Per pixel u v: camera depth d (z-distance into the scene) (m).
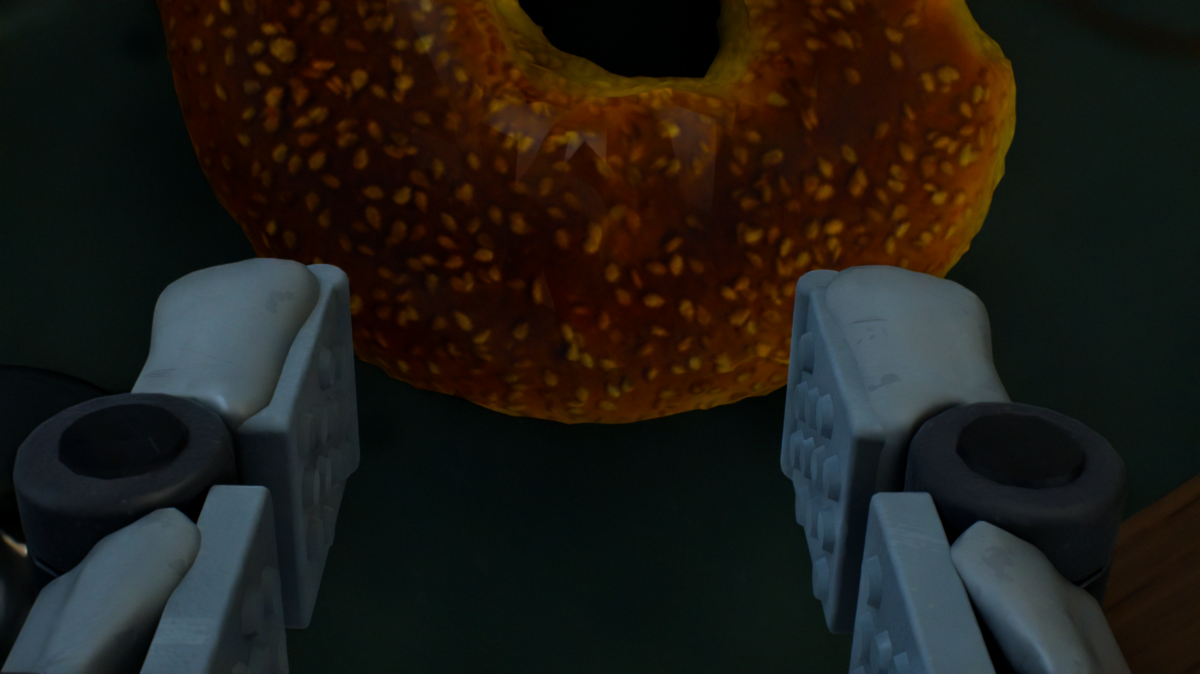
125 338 0.214
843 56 0.188
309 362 0.109
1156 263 0.208
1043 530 0.094
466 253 0.184
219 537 0.092
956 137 0.189
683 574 0.210
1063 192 0.209
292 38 0.183
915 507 0.096
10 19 0.216
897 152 0.187
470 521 0.211
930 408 0.104
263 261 0.119
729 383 0.192
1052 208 0.209
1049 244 0.209
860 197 0.187
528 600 0.210
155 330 0.114
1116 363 0.208
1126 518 0.207
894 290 0.116
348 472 0.122
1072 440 0.099
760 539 0.209
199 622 0.086
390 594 0.211
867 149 0.187
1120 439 0.207
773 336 0.189
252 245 0.196
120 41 0.215
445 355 0.190
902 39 0.188
